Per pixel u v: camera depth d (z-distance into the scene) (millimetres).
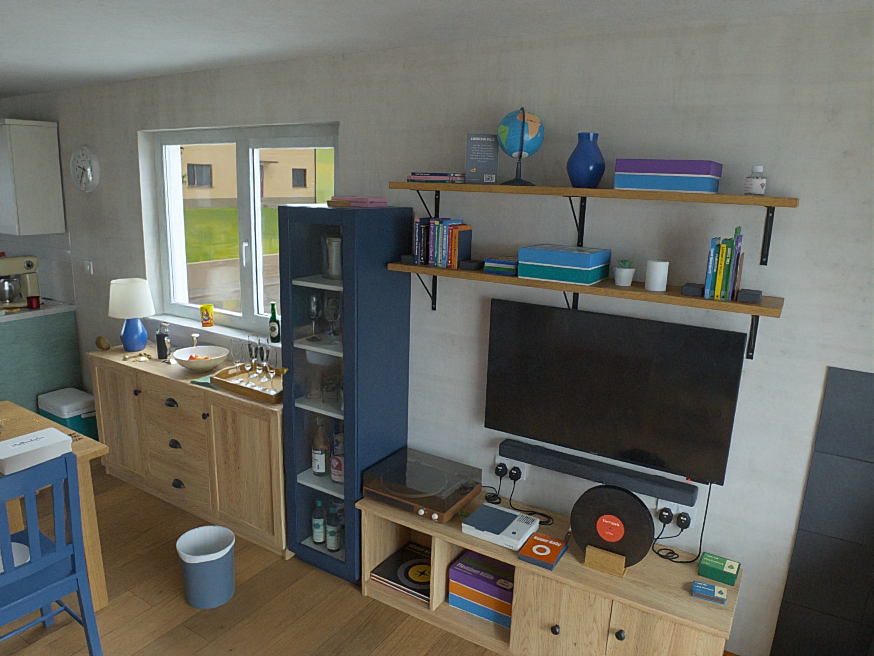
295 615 2621
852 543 2038
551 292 2467
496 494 2780
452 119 2554
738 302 1910
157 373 3256
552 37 2276
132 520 3293
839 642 2111
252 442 2957
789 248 1997
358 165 2847
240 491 3079
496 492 2733
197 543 2756
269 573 2900
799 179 1945
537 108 2357
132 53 2830
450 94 2538
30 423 2657
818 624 2140
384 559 2863
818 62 1855
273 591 2772
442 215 2663
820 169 1908
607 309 2360
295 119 2994
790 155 1945
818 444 2043
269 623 2564
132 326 3613
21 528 2945
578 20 2093
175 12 2113
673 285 2211
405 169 2718
